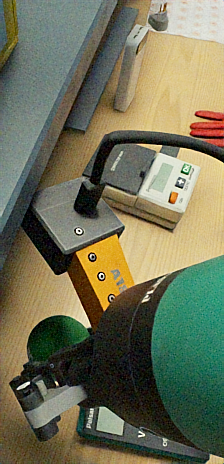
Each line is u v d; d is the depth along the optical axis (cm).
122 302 14.1
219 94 75.2
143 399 11.6
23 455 46.2
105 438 43.2
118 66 79.3
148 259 58.3
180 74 78.1
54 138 14.8
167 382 10.2
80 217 16.7
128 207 60.5
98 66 77.5
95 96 73.3
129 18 85.5
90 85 74.8
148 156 60.0
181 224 61.1
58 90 14.1
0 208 11.7
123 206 60.9
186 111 73.0
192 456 42.2
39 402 15.7
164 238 59.9
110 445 46.6
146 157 59.9
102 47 82.3
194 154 67.9
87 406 16.0
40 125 13.3
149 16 84.8
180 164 59.3
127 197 58.3
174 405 10.1
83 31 15.8
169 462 45.7
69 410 48.5
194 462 45.6
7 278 57.0
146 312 11.8
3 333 53.2
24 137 13.0
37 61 14.9
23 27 16.0
